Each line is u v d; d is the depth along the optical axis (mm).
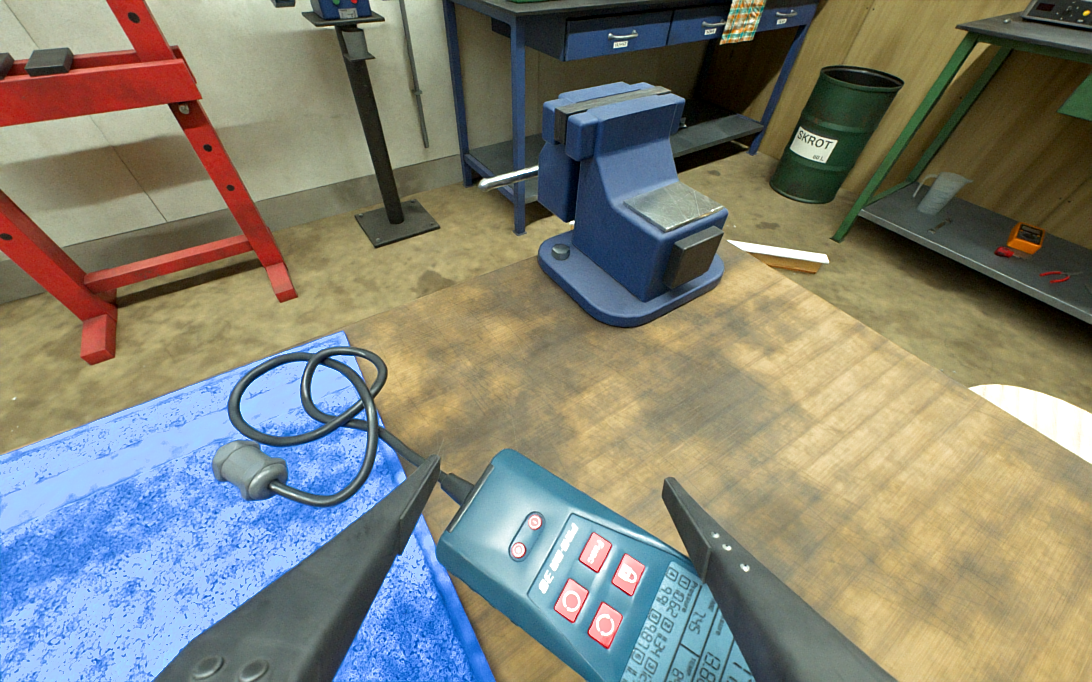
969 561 255
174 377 1414
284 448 286
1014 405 683
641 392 334
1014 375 1543
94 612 220
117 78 1155
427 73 1952
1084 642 228
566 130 348
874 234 2176
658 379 343
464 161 2267
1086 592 245
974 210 1999
